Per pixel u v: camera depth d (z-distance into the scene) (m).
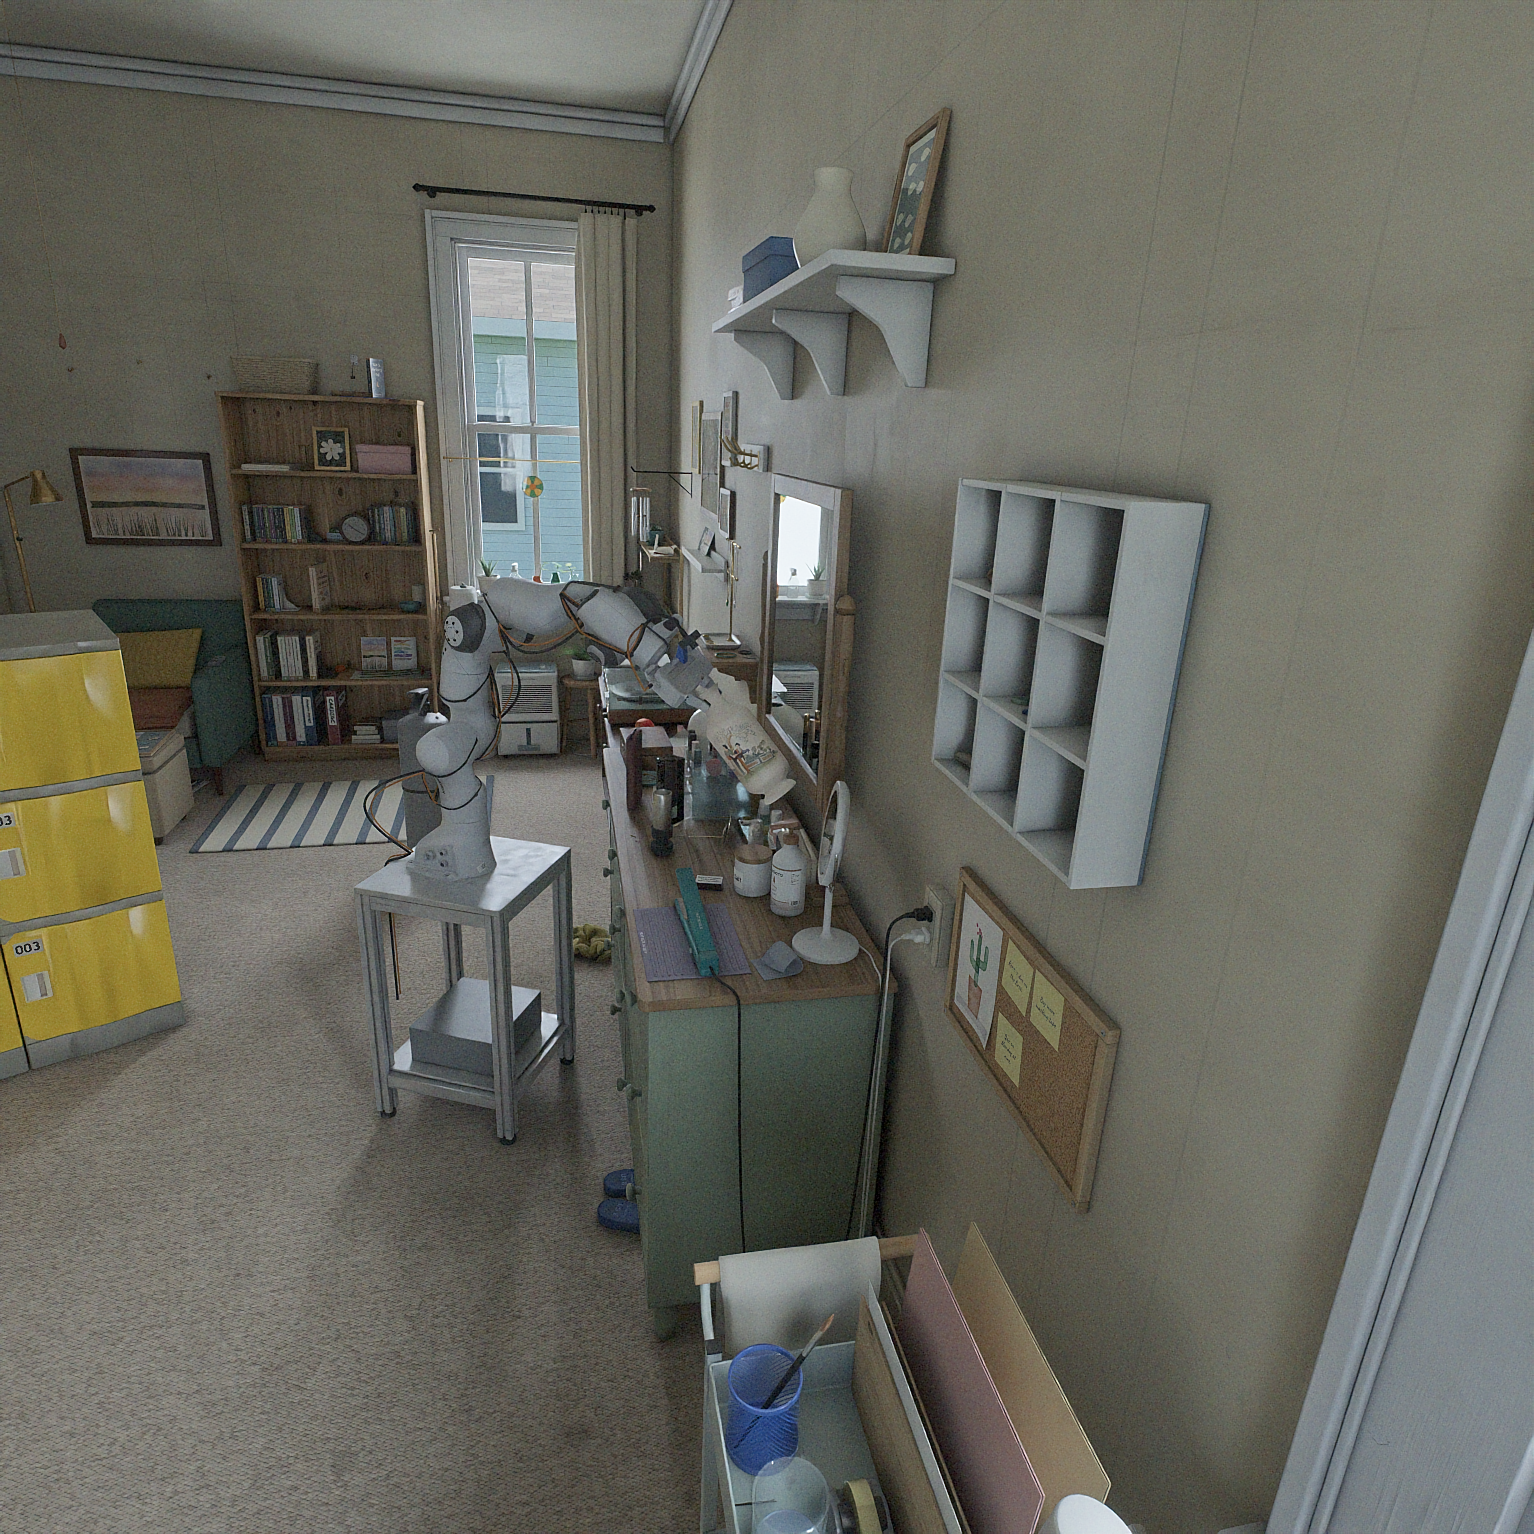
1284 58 0.819
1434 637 0.693
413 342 4.904
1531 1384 0.617
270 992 3.107
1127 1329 1.106
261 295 4.709
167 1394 1.830
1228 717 0.910
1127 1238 1.101
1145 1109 1.059
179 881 3.805
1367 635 0.751
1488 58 0.642
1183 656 0.974
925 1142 1.729
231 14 3.780
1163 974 1.021
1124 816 1.020
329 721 5.120
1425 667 0.701
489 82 4.415
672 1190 1.840
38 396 4.658
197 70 4.345
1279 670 0.844
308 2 3.638
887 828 1.889
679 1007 1.693
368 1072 2.750
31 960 2.626
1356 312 0.753
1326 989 0.801
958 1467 0.962
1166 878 1.011
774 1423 1.117
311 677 5.052
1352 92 0.751
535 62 4.143
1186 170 0.949
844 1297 1.209
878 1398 1.056
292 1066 2.761
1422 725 0.705
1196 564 0.943
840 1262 1.200
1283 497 0.834
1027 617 1.223
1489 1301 0.644
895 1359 1.001
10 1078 2.662
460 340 4.945
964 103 1.451
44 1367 1.871
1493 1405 0.643
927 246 1.609
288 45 4.075
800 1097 1.830
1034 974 1.281
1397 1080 0.734
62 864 2.604
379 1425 1.791
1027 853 1.316
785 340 2.506
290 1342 1.943
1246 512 0.879
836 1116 1.862
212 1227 2.207
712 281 3.786
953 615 1.348
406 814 3.972
